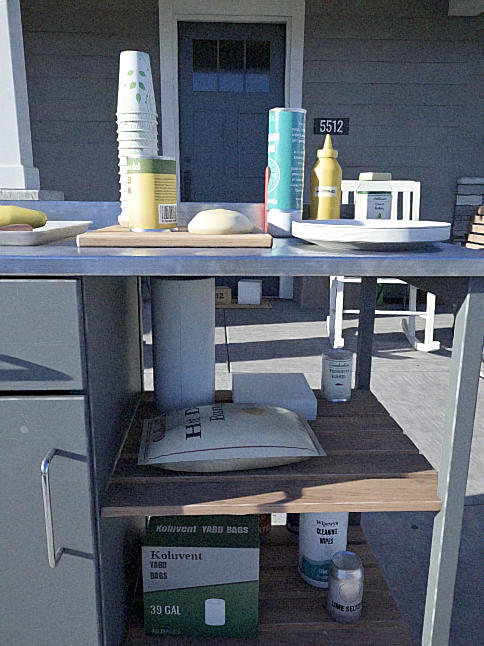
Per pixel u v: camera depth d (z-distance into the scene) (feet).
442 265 2.143
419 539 4.881
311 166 15.720
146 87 3.228
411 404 8.080
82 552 2.385
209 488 2.603
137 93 3.205
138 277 3.709
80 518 2.344
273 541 4.037
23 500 2.311
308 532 3.516
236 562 3.035
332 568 3.227
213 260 2.096
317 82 15.180
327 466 2.827
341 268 2.127
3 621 2.450
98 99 14.990
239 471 2.767
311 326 12.954
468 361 2.316
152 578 3.070
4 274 2.074
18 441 2.245
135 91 3.201
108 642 2.639
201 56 15.035
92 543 2.377
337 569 3.194
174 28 14.700
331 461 2.881
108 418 2.701
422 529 5.029
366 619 3.303
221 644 3.109
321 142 15.542
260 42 15.020
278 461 2.737
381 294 15.225
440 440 6.883
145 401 3.718
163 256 2.090
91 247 2.413
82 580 2.418
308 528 3.510
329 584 3.262
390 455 2.955
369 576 3.676
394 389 8.710
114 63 14.815
